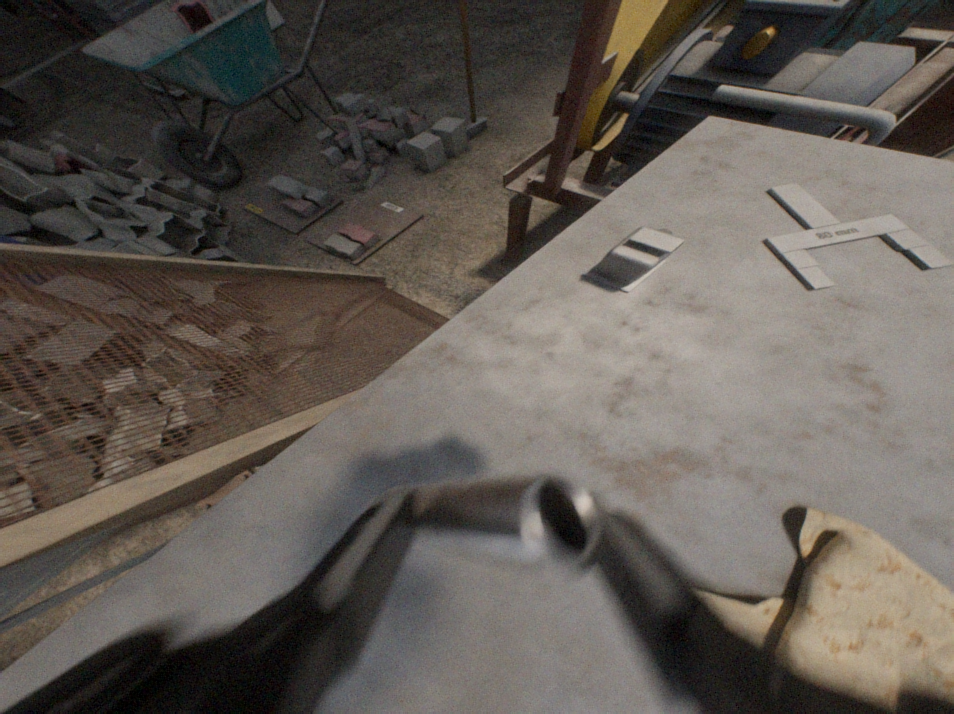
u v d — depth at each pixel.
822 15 0.325
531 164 0.739
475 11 1.855
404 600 0.195
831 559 0.162
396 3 2.045
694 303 0.234
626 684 0.166
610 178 1.245
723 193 0.264
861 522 0.174
